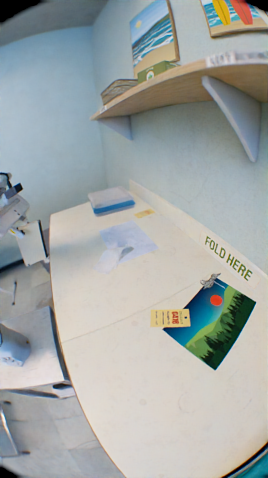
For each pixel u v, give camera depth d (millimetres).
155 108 643
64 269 673
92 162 1784
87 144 1624
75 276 640
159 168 852
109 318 493
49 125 1276
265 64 65
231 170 459
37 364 462
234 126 268
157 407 269
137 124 855
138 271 647
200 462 101
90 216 1032
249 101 227
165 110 593
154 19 197
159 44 327
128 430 215
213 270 620
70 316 496
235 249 561
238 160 417
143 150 926
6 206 351
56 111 1213
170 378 334
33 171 1488
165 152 744
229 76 149
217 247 635
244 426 166
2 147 1120
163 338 431
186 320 467
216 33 138
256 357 329
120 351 405
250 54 66
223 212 567
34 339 553
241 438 134
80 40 658
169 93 338
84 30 542
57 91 1059
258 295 486
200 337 419
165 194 900
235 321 439
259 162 353
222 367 334
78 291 580
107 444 173
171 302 528
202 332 431
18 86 771
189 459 119
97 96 1257
